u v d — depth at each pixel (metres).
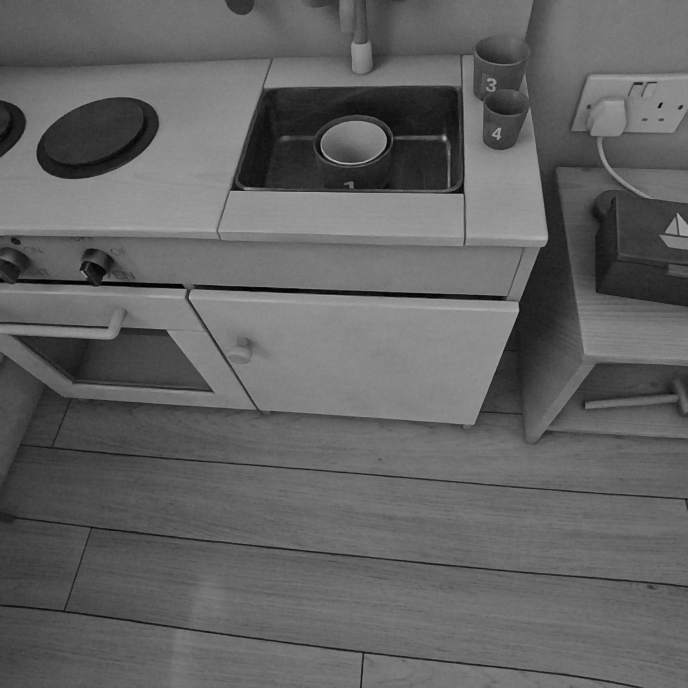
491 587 0.783
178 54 0.644
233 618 0.789
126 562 0.844
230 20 0.600
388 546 0.826
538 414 0.812
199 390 0.863
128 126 0.566
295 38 0.612
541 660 0.727
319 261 0.529
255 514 0.870
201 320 0.643
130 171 0.542
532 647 0.737
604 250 0.615
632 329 0.595
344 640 0.762
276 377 0.765
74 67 0.667
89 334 0.611
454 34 0.589
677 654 0.721
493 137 0.499
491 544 0.816
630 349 0.582
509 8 0.556
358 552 0.825
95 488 0.916
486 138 0.509
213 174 0.528
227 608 0.797
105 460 0.943
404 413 0.840
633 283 0.593
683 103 0.656
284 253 0.523
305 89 0.595
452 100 0.583
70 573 0.841
